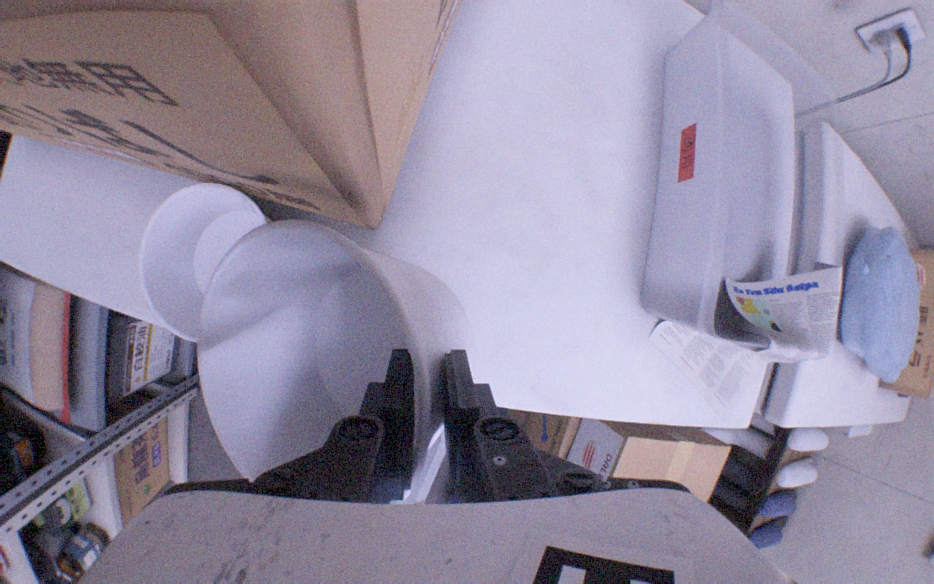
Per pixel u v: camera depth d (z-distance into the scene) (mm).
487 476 65
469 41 319
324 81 58
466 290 330
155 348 808
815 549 818
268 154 104
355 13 57
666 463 596
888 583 428
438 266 324
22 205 225
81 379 514
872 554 564
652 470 590
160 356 840
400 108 162
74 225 247
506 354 340
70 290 250
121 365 658
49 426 502
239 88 54
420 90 232
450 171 322
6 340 374
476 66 321
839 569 665
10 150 212
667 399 383
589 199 350
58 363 446
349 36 60
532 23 330
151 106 71
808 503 954
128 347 679
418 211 318
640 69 357
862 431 573
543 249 342
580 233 349
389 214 313
